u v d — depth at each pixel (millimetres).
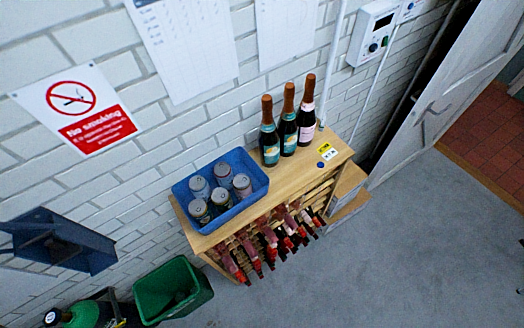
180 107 696
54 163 603
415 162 2201
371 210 1992
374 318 1601
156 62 556
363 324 1588
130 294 1460
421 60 1377
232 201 864
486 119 2409
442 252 1788
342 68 999
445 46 1426
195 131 794
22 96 461
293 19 679
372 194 2065
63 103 509
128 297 1475
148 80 586
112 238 957
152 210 980
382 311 1619
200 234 859
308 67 880
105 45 487
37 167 586
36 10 397
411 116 1233
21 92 455
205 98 723
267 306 1678
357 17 814
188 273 1645
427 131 1633
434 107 1268
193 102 709
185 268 1553
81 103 528
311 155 1005
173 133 749
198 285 1299
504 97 2547
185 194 924
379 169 1651
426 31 1168
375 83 1272
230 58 658
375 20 798
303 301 1681
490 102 2521
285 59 772
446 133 2348
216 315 1668
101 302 1141
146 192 873
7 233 672
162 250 1278
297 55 802
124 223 939
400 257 1789
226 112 817
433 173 2132
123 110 594
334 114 1250
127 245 1059
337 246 1860
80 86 504
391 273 1737
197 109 736
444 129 1968
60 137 555
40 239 668
